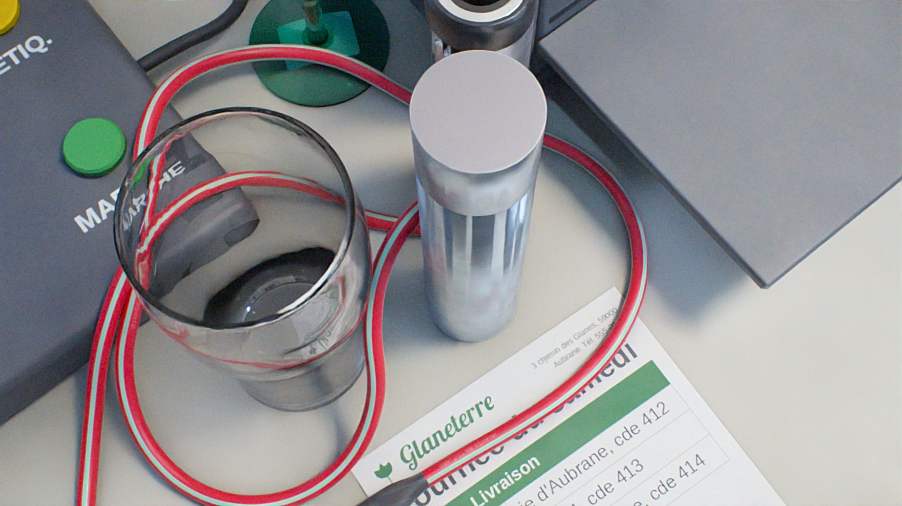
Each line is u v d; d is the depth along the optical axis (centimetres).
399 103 56.9
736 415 51.6
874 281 53.8
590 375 51.4
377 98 57.0
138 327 52.9
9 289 49.8
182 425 51.4
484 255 41.5
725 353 52.6
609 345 51.8
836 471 50.8
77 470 50.7
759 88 50.7
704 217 48.7
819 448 51.2
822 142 49.8
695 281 53.8
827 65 51.1
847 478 50.7
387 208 55.0
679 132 50.0
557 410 51.6
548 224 54.7
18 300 49.6
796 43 51.5
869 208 55.1
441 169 35.0
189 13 58.5
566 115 56.7
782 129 50.1
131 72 53.5
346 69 56.2
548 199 55.2
